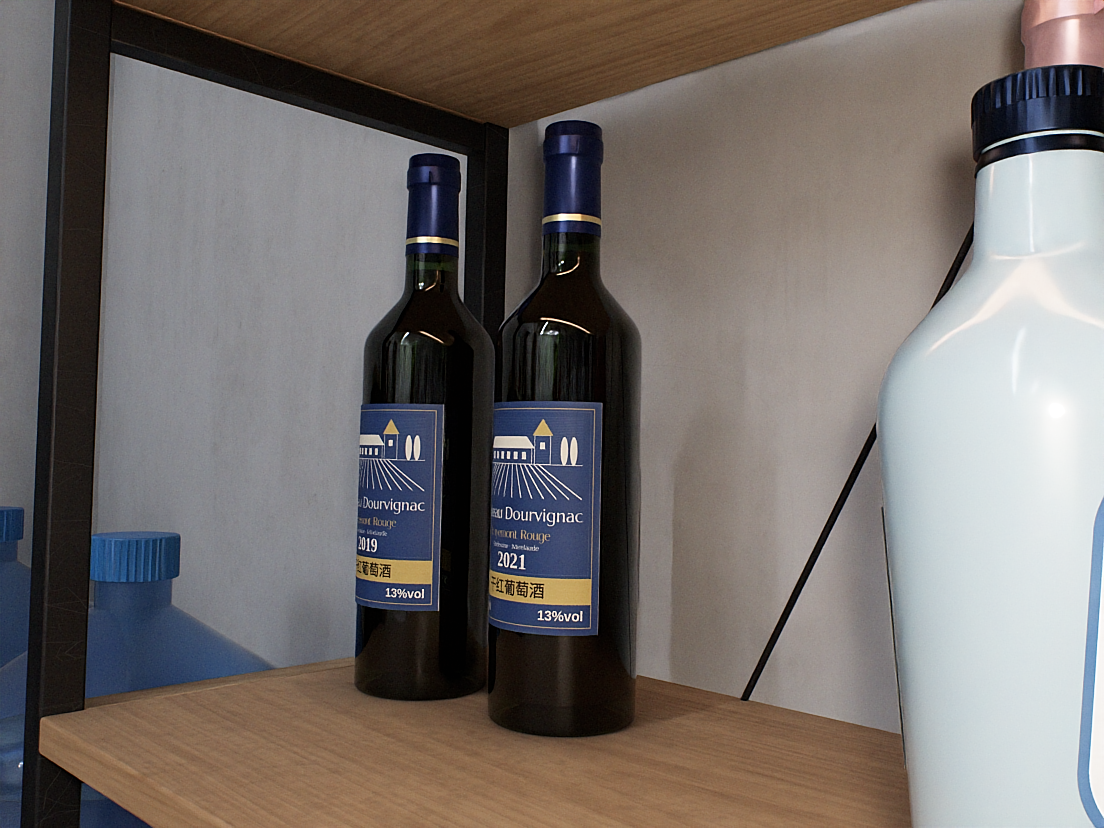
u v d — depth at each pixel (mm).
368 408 550
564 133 503
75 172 503
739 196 610
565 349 476
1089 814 209
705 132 630
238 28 549
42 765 488
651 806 382
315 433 934
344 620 887
